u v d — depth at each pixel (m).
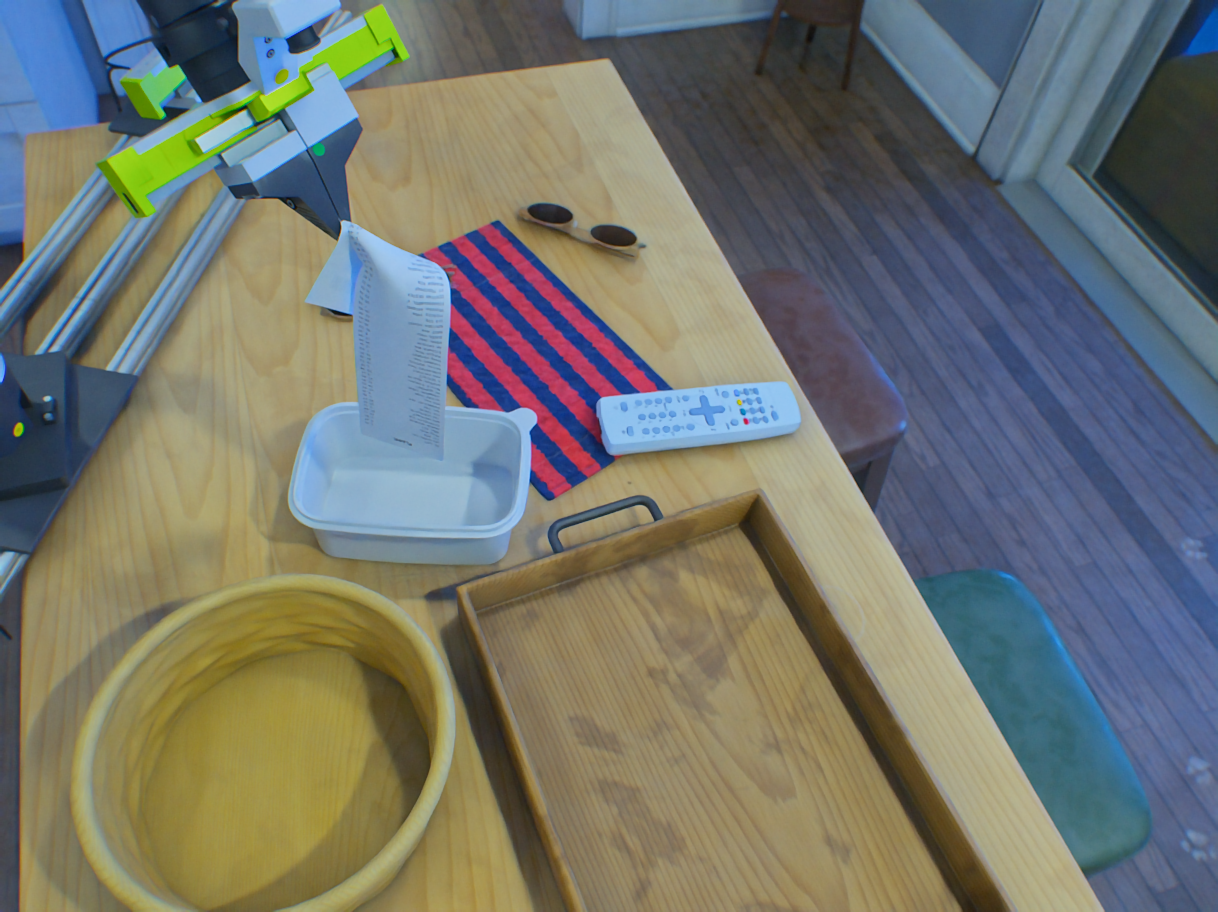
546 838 0.658
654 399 0.910
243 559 0.811
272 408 0.906
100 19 2.466
